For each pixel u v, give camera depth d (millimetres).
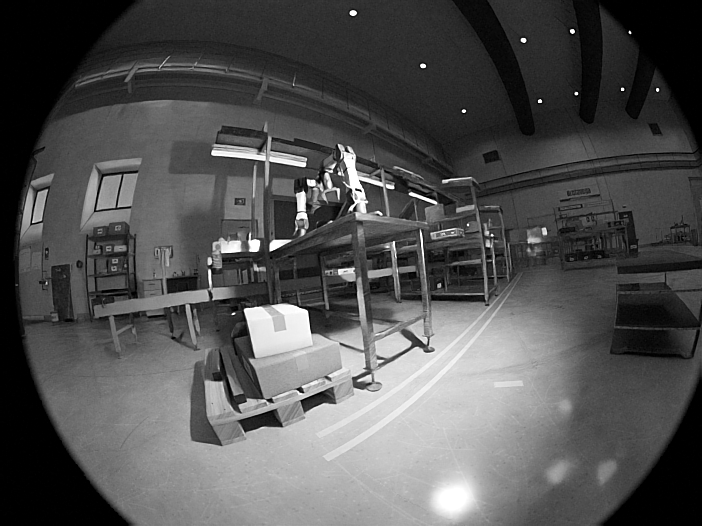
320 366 722
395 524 173
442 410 597
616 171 4396
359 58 5620
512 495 156
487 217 11739
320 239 1064
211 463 285
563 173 7300
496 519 108
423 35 4215
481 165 11476
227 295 1517
